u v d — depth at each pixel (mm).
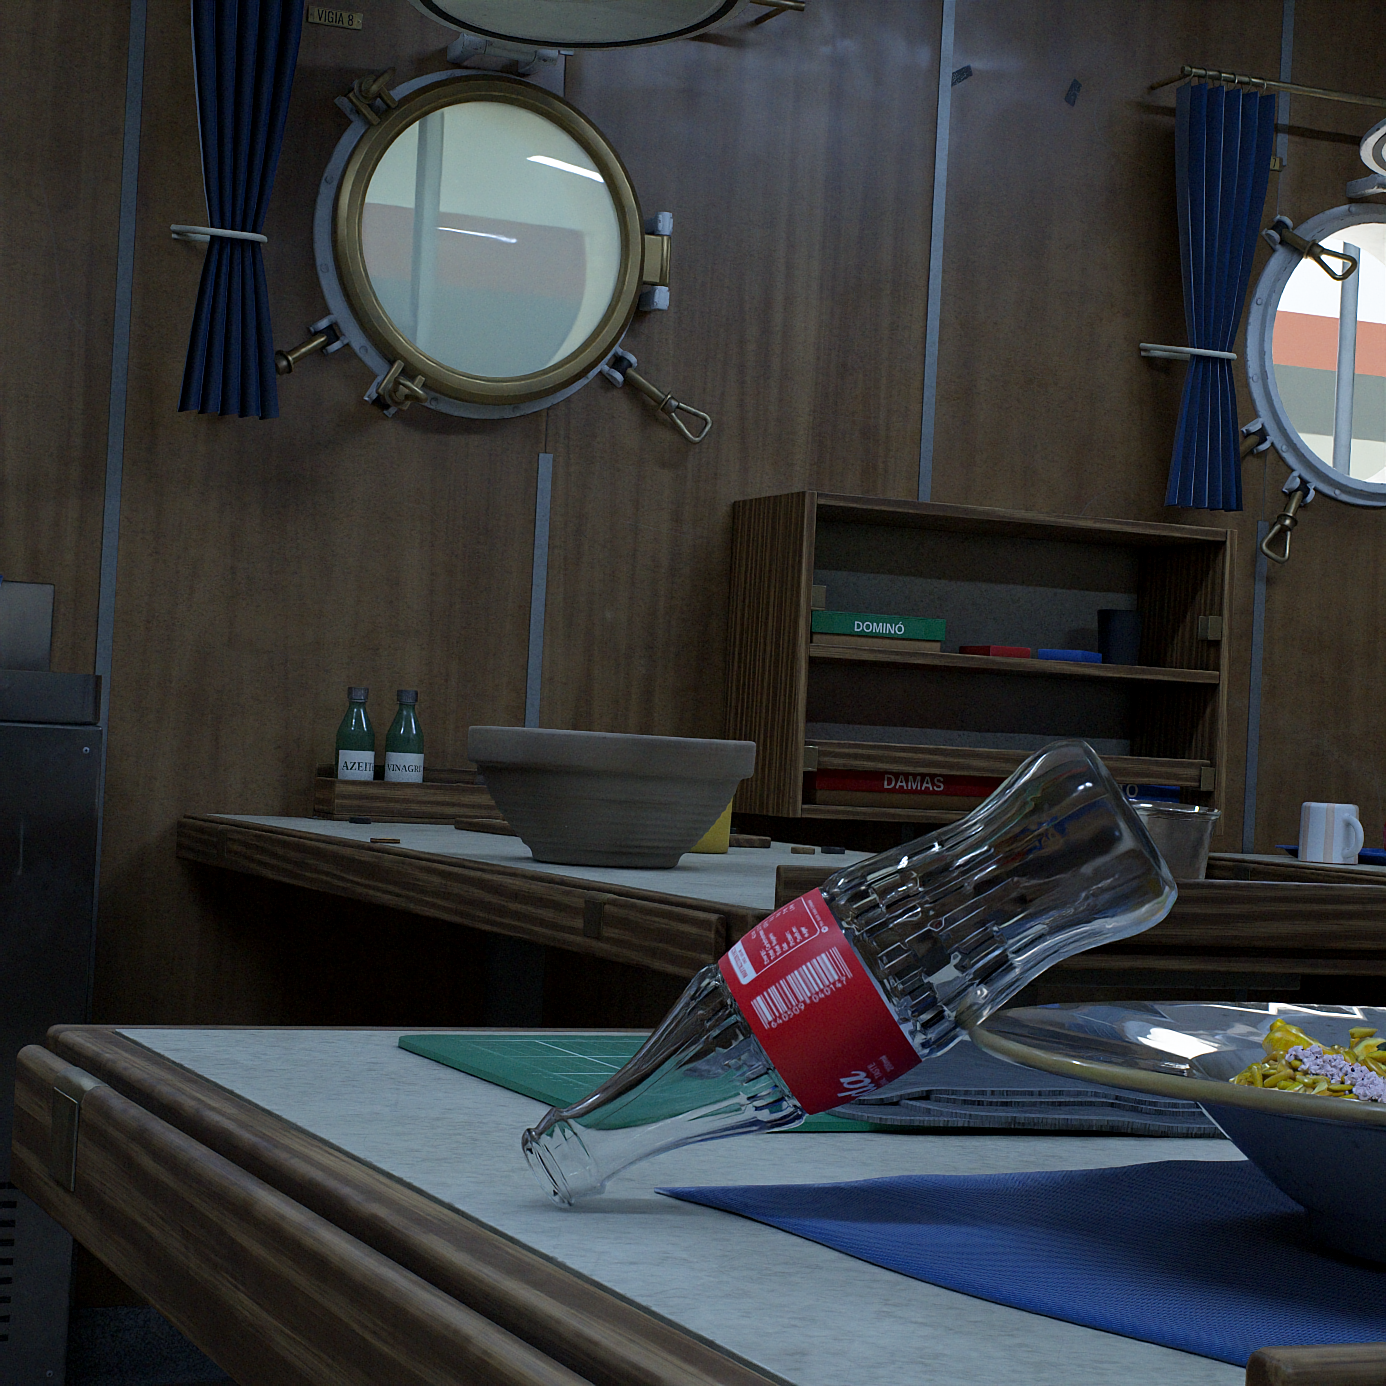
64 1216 972
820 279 4137
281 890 3815
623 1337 567
